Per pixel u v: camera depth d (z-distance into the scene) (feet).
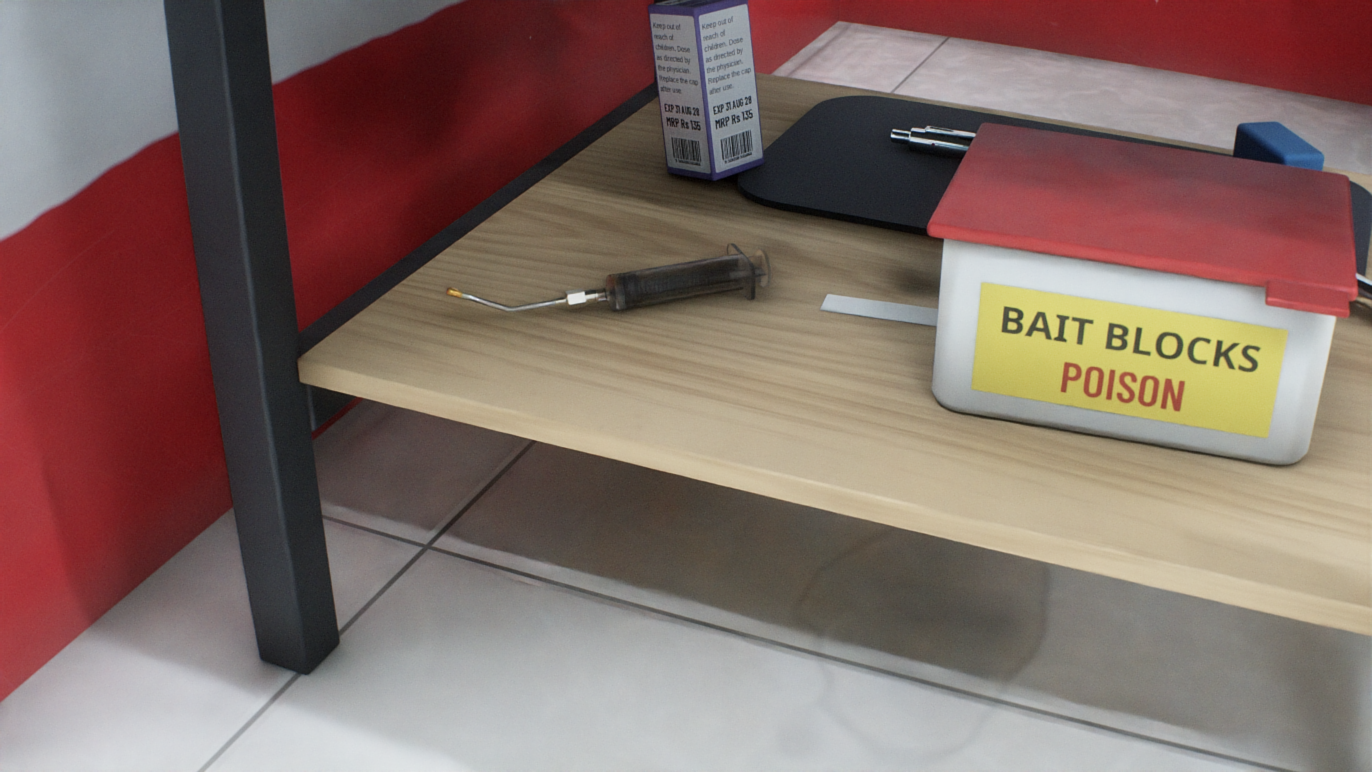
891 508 1.695
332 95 2.488
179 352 2.271
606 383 1.901
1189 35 4.275
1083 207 1.771
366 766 1.967
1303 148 2.367
